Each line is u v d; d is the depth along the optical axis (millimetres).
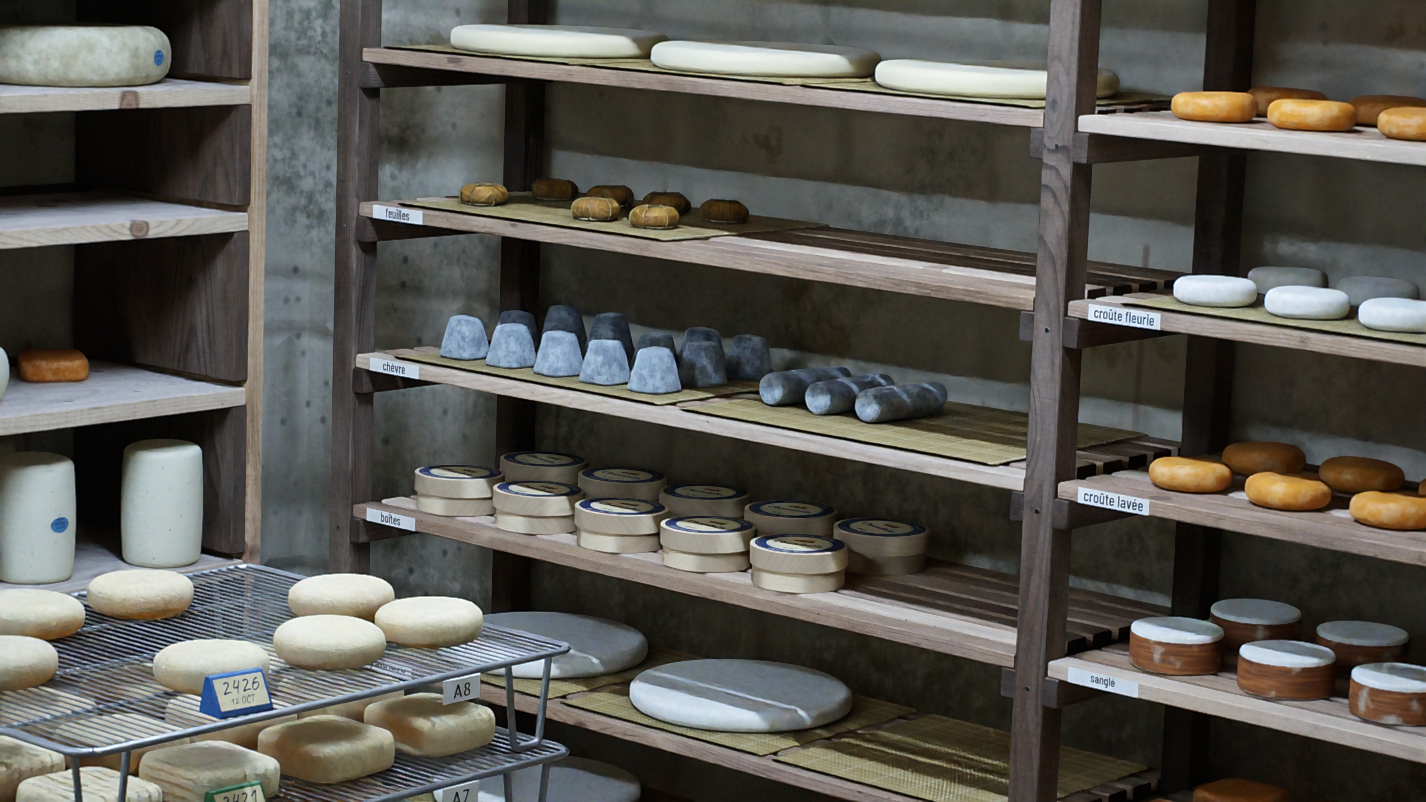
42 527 5033
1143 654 4302
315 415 5911
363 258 5163
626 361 4947
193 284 5264
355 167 5129
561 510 5034
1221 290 4194
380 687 3133
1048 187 4259
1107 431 4683
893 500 5054
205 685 3004
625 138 5354
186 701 3053
